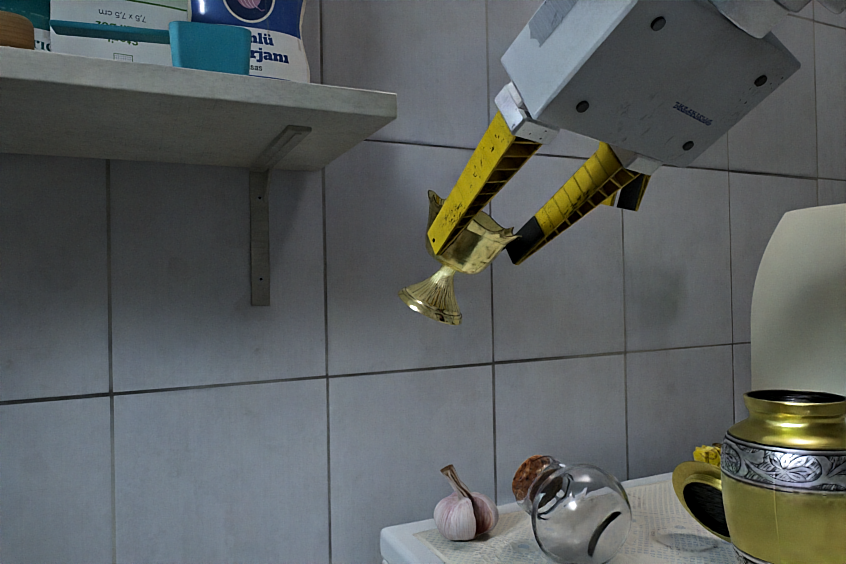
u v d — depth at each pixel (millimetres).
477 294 717
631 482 717
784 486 409
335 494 643
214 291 596
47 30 474
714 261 878
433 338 692
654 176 834
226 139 493
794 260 573
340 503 645
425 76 693
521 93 293
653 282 830
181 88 380
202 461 589
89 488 549
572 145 777
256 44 523
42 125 441
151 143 502
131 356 565
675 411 843
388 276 671
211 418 593
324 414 639
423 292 411
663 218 839
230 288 602
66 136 474
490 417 722
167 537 575
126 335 564
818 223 565
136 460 565
